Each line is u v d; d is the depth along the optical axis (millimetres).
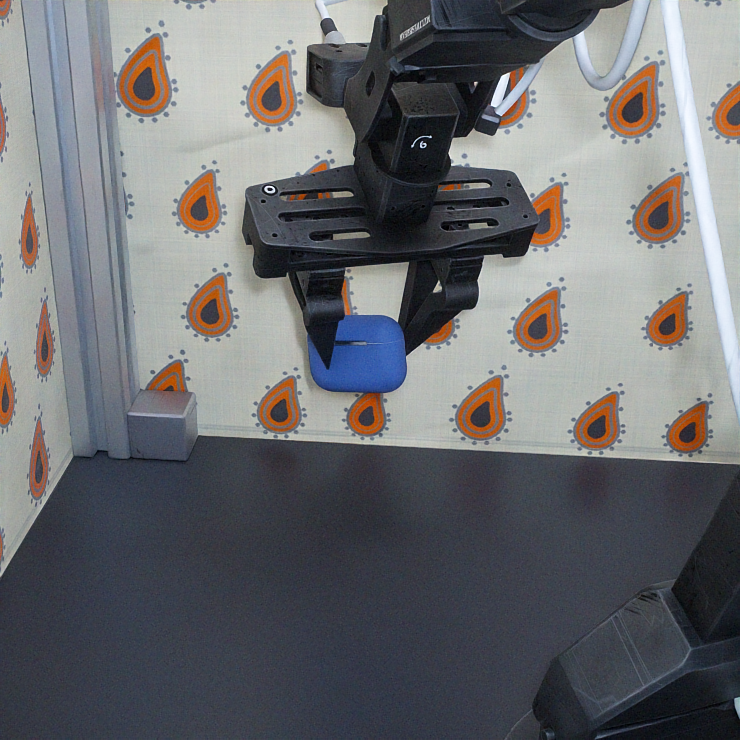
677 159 722
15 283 688
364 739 573
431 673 616
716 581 346
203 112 735
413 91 552
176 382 822
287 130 735
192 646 634
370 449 823
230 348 806
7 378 683
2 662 620
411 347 675
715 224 332
